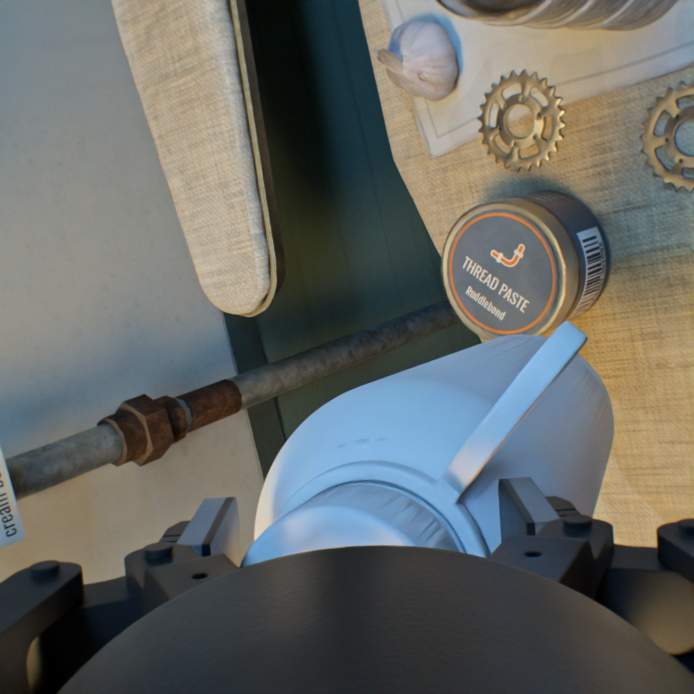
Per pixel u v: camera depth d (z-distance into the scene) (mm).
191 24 640
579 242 634
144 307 739
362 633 63
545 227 616
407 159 762
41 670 156
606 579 158
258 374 742
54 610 150
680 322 648
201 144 661
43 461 594
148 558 164
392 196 988
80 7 721
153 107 684
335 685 56
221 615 71
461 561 79
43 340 671
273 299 844
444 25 711
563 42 655
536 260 626
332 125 928
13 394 650
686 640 155
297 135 889
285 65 886
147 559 164
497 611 69
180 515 745
